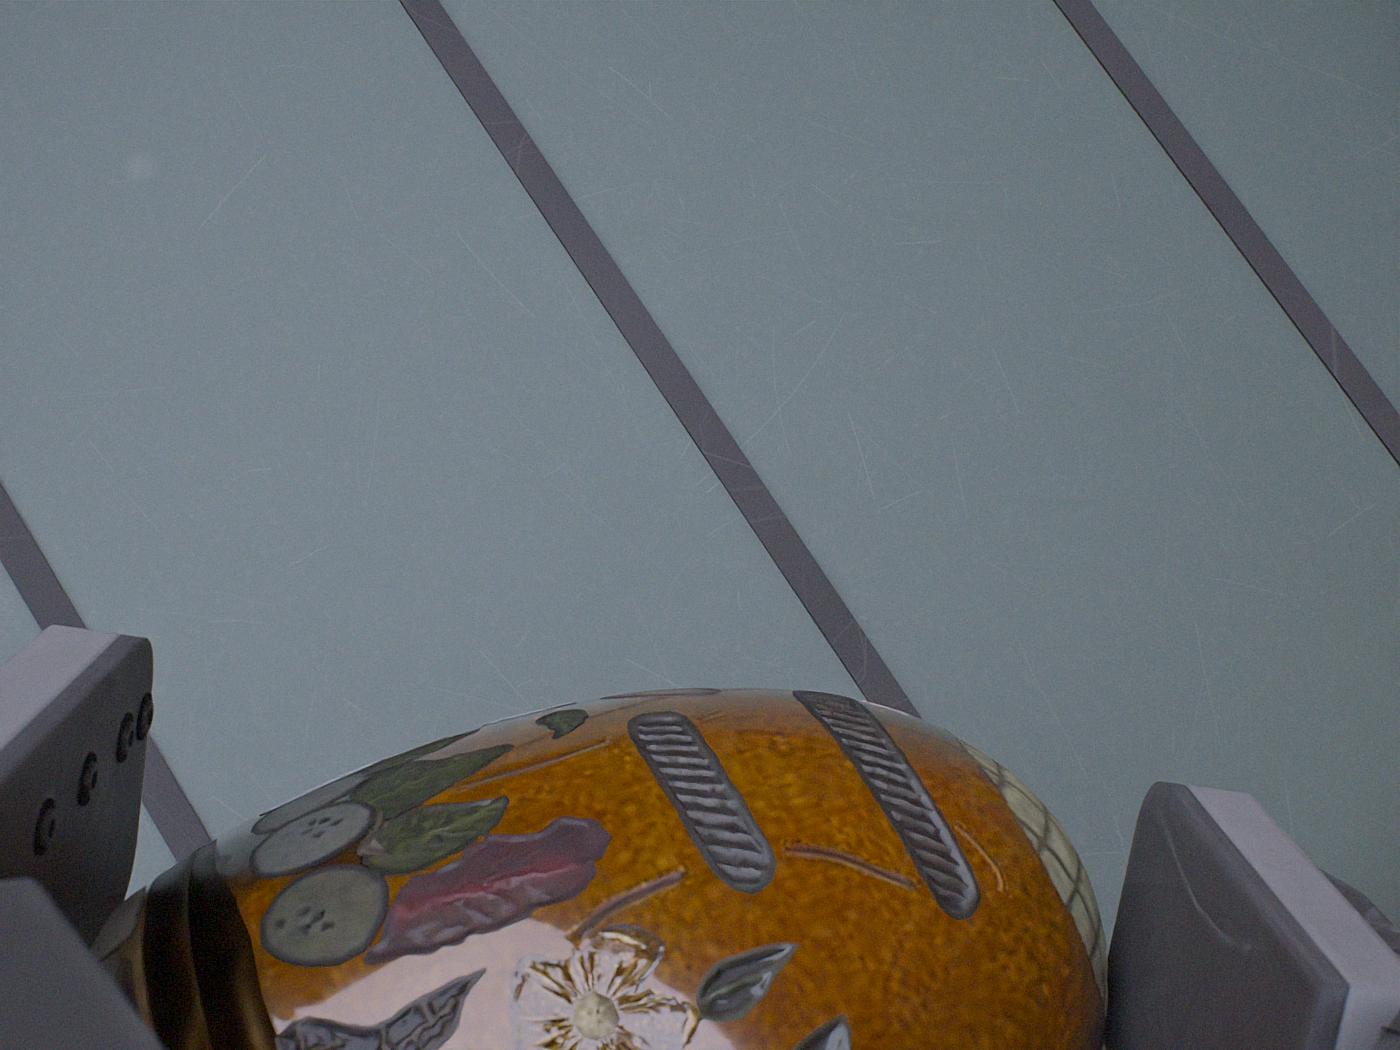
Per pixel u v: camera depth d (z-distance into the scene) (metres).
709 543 0.262
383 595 0.254
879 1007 0.121
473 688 0.252
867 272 0.277
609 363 0.268
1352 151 0.294
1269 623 0.270
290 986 0.119
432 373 0.264
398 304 0.266
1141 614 0.268
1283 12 0.299
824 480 0.267
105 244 0.263
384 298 0.266
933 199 0.282
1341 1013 0.106
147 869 0.241
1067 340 0.278
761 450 0.267
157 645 0.249
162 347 0.260
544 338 0.268
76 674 0.124
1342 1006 0.106
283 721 0.248
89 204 0.265
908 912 0.125
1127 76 0.292
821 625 0.261
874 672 0.260
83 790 0.122
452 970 0.118
